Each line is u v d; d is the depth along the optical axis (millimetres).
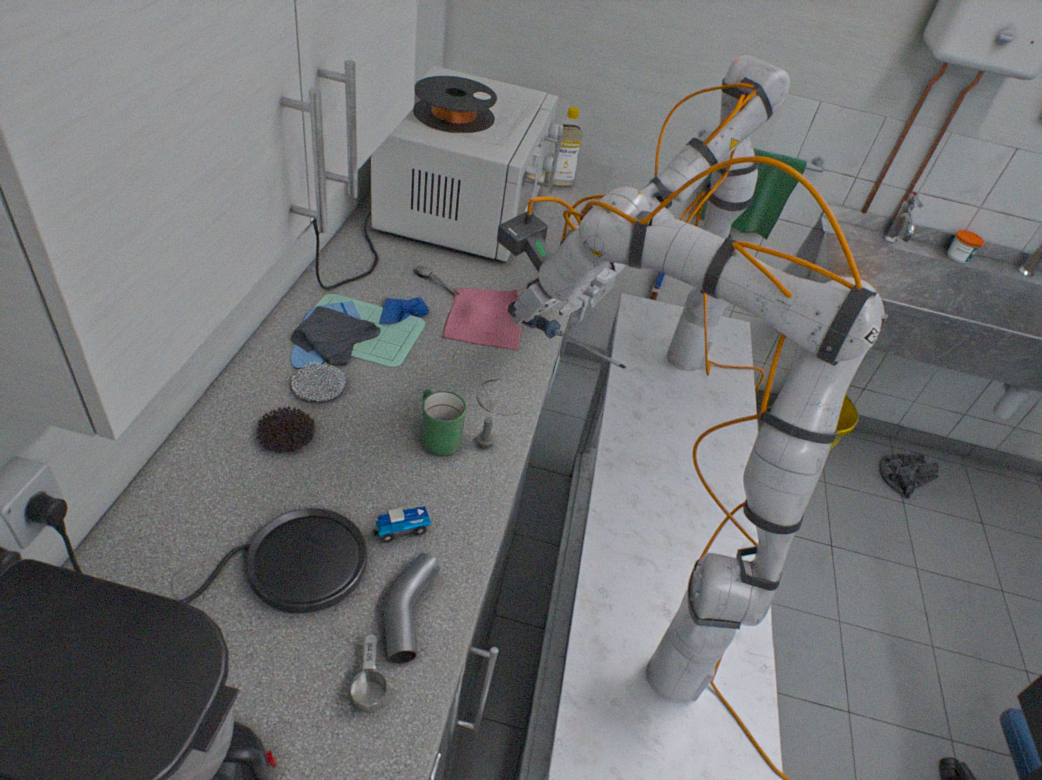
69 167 504
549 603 2200
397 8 1027
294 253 1619
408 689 1036
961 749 2065
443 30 2271
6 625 689
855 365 914
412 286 1711
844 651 2236
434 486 1301
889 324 2165
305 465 1291
